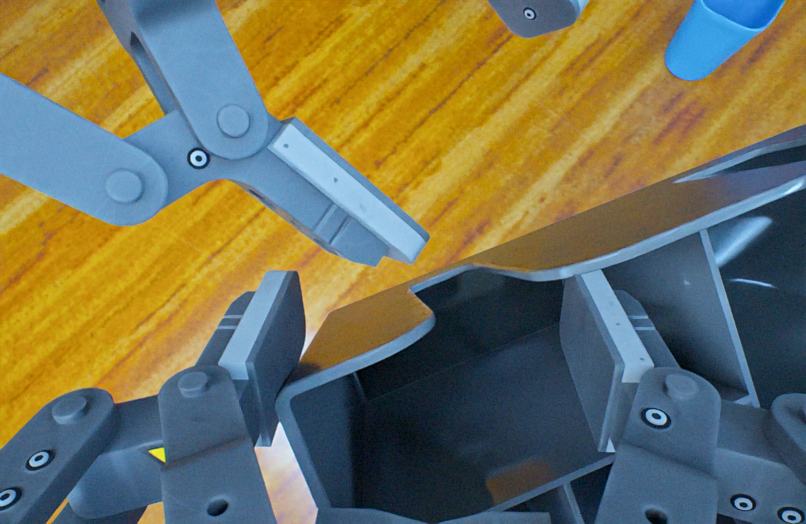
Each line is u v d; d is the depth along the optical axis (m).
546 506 0.159
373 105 0.548
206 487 0.067
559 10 0.120
